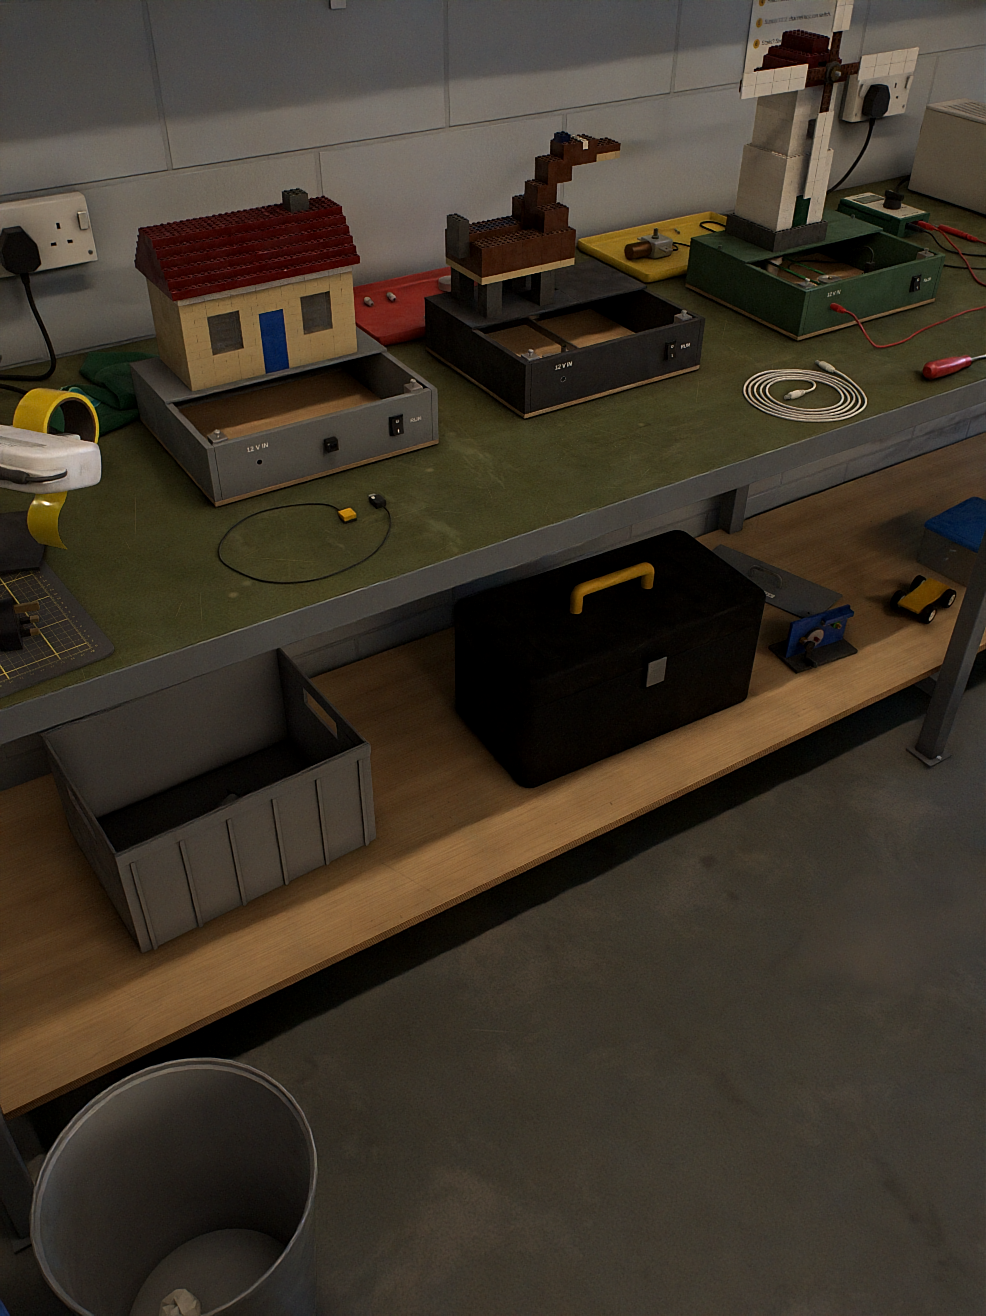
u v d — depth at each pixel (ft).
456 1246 5.189
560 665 6.144
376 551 4.206
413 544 4.251
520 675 6.087
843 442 5.067
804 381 5.362
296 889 5.954
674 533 7.178
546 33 5.970
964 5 7.412
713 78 6.674
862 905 6.730
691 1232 5.245
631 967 6.378
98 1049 5.219
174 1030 5.299
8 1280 5.062
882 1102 5.754
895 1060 5.939
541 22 5.923
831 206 7.397
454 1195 5.371
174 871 5.429
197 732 6.351
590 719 6.446
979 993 6.261
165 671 3.765
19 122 4.899
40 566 4.101
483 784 6.562
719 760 6.731
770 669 7.396
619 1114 5.694
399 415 4.651
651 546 7.060
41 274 5.271
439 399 5.189
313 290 4.670
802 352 5.617
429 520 4.383
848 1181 5.437
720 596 6.651
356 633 7.480
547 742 6.362
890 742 7.832
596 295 5.454
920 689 8.274
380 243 6.099
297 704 6.412
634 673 6.421
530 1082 5.827
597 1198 5.365
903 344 5.701
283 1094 4.492
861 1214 5.315
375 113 5.709
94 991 5.461
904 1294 5.042
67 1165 4.372
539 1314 4.967
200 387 4.631
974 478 9.343
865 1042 6.020
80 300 5.426
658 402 5.180
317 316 5.036
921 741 7.674
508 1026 6.080
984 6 7.509
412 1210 5.315
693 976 6.335
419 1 5.532
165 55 5.064
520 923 6.611
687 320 5.259
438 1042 6.002
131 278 5.499
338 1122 5.651
